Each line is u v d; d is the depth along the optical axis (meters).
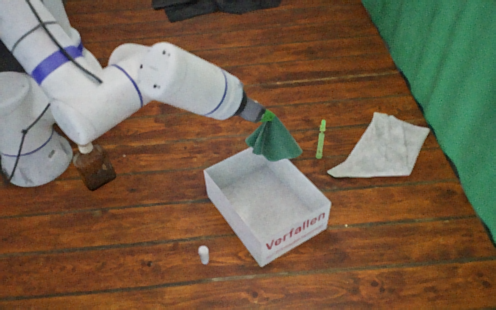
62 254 1.105
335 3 1.864
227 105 0.844
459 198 1.146
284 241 1.026
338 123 1.366
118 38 1.781
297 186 1.145
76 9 1.967
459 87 1.146
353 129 1.343
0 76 1.157
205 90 0.787
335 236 1.091
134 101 0.830
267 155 1.133
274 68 1.581
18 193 1.251
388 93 1.447
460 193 1.157
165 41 1.746
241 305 0.985
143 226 1.147
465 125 1.147
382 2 1.652
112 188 1.242
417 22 1.374
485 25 1.010
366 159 1.254
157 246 1.103
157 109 1.465
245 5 1.896
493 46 0.991
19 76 1.152
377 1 1.680
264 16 1.829
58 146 1.284
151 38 1.767
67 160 1.300
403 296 0.977
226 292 1.008
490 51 1.003
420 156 1.253
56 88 0.772
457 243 1.058
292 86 1.504
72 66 0.775
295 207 1.156
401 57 1.508
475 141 1.104
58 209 1.203
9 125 1.119
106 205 1.202
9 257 1.108
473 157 1.114
